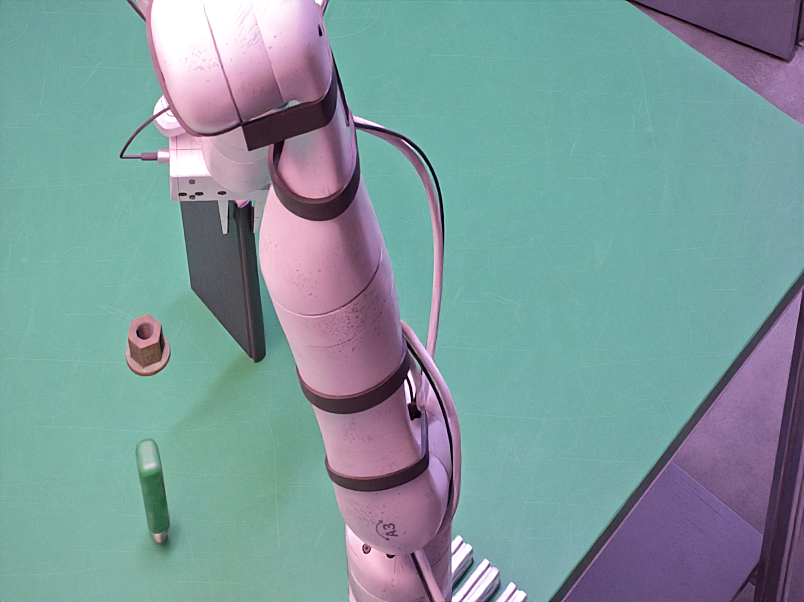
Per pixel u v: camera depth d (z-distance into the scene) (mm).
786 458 2652
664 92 2400
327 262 1545
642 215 2311
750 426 3205
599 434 2166
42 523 2126
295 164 1522
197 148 1940
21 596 2083
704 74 2413
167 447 2169
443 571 1846
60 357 2230
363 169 2352
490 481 2140
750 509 3130
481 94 2405
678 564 2814
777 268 2270
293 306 1575
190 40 1411
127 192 2342
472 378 2205
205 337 2239
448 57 2435
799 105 3529
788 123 2373
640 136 2368
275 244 1559
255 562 2097
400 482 1702
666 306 2247
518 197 2327
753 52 3591
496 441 2164
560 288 2262
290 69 1426
